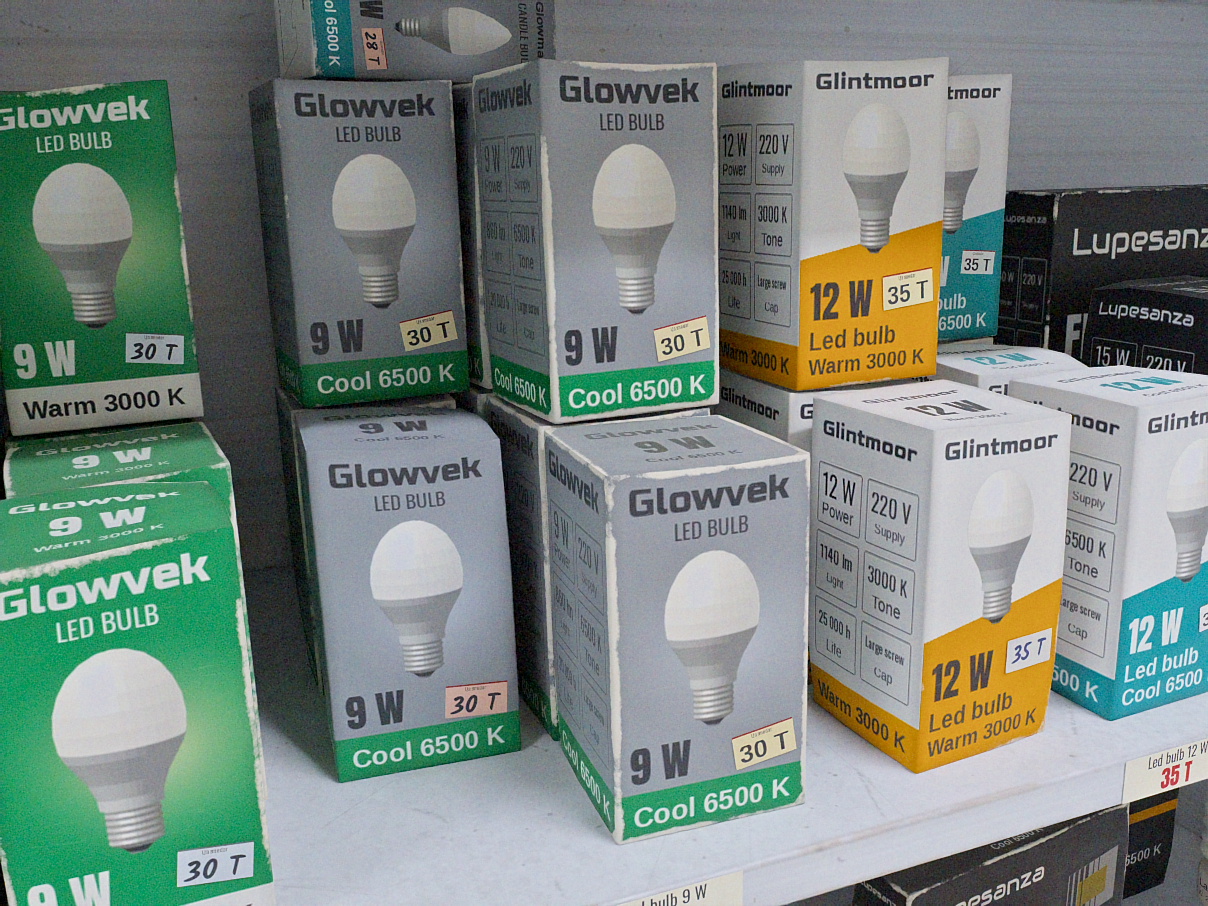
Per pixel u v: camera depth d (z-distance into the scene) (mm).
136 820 287
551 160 363
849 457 394
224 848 298
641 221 381
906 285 427
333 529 366
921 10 684
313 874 337
